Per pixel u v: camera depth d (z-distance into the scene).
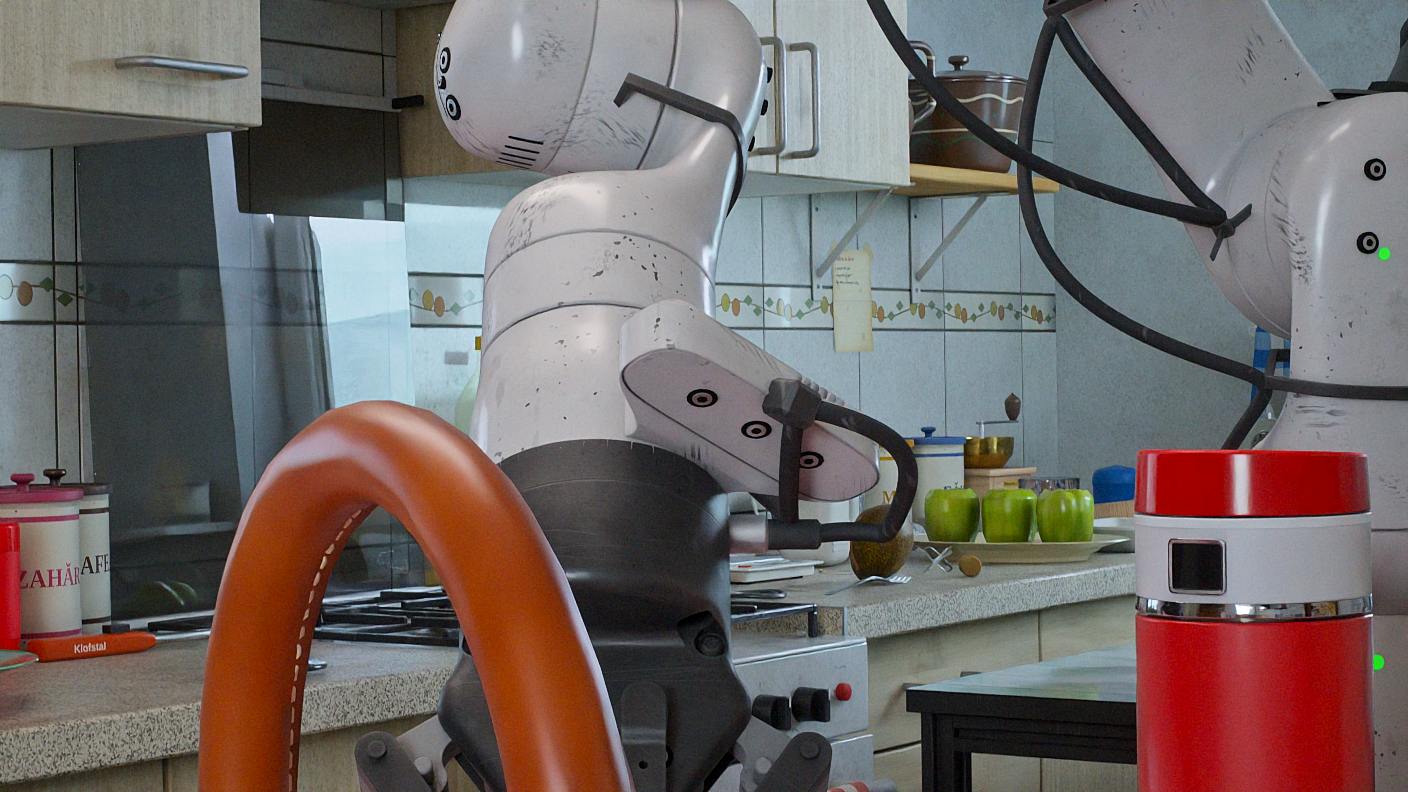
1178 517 0.745
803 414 0.728
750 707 0.735
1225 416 4.308
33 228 2.688
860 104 3.363
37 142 2.597
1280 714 0.733
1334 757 0.737
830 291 3.902
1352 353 0.972
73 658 2.372
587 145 0.851
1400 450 0.975
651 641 0.740
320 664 2.208
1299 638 0.734
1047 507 3.396
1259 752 0.734
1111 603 3.382
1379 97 0.982
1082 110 4.442
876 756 2.918
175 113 2.409
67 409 2.722
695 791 0.722
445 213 3.206
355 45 3.080
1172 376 4.359
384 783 0.713
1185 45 1.018
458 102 0.848
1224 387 4.308
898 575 3.212
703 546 0.745
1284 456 0.734
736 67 0.851
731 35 0.858
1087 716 2.470
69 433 2.724
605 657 0.738
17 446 2.668
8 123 2.405
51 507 2.444
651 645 0.740
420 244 3.169
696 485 0.754
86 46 2.324
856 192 3.967
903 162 3.447
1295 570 0.734
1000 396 4.315
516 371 0.771
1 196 2.654
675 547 0.736
